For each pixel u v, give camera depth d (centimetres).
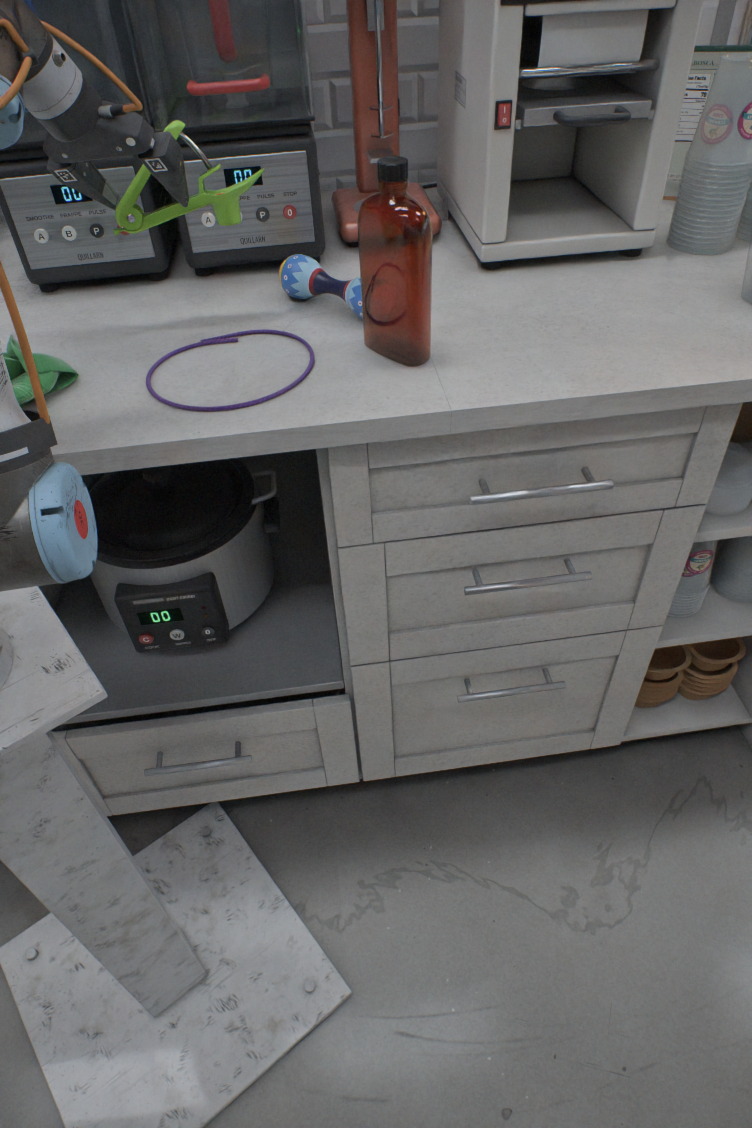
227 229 100.2
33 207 95.0
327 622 122.8
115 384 83.7
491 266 102.4
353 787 144.2
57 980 119.1
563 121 86.4
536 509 90.6
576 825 136.3
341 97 122.8
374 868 132.1
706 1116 103.1
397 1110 105.5
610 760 145.8
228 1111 106.3
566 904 125.9
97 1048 111.7
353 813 140.1
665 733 137.7
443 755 128.9
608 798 139.9
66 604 128.7
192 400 80.2
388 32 102.9
